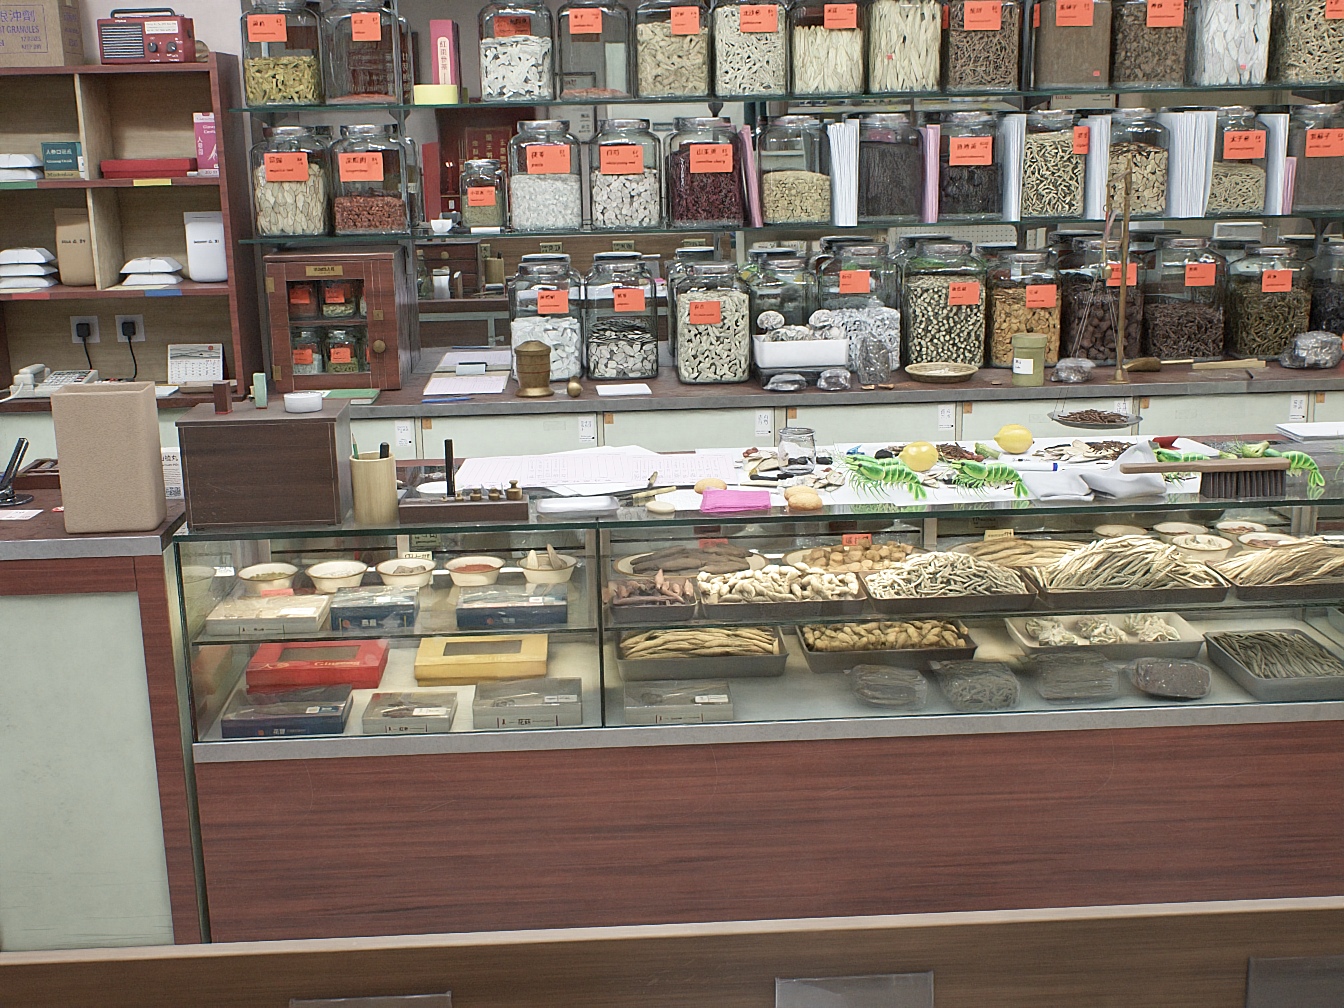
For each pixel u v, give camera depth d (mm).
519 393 4343
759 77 4364
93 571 2776
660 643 3190
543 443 4309
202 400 4453
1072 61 4392
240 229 4496
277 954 1216
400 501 2915
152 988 1218
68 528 2782
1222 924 1248
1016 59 4398
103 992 1217
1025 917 1242
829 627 3371
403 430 4281
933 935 1239
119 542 2763
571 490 3024
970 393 4315
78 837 2906
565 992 1236
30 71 4250
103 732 2859
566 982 1234
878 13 4362
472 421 4286
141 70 4262
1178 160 4428
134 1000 1220
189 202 4623
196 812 2952
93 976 1214
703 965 1236
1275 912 1248
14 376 4477
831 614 2888
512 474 3157
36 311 4677
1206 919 1246
